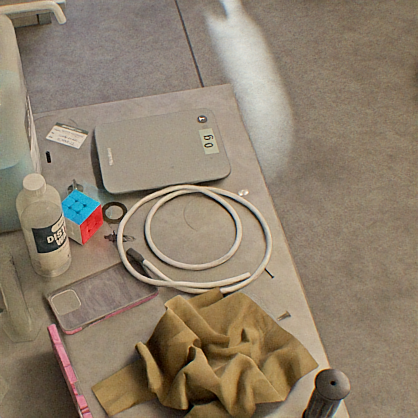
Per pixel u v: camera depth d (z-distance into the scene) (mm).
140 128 1284
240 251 1122
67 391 1023
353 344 1934
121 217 1191
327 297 2027
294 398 972
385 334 1938
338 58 2586
